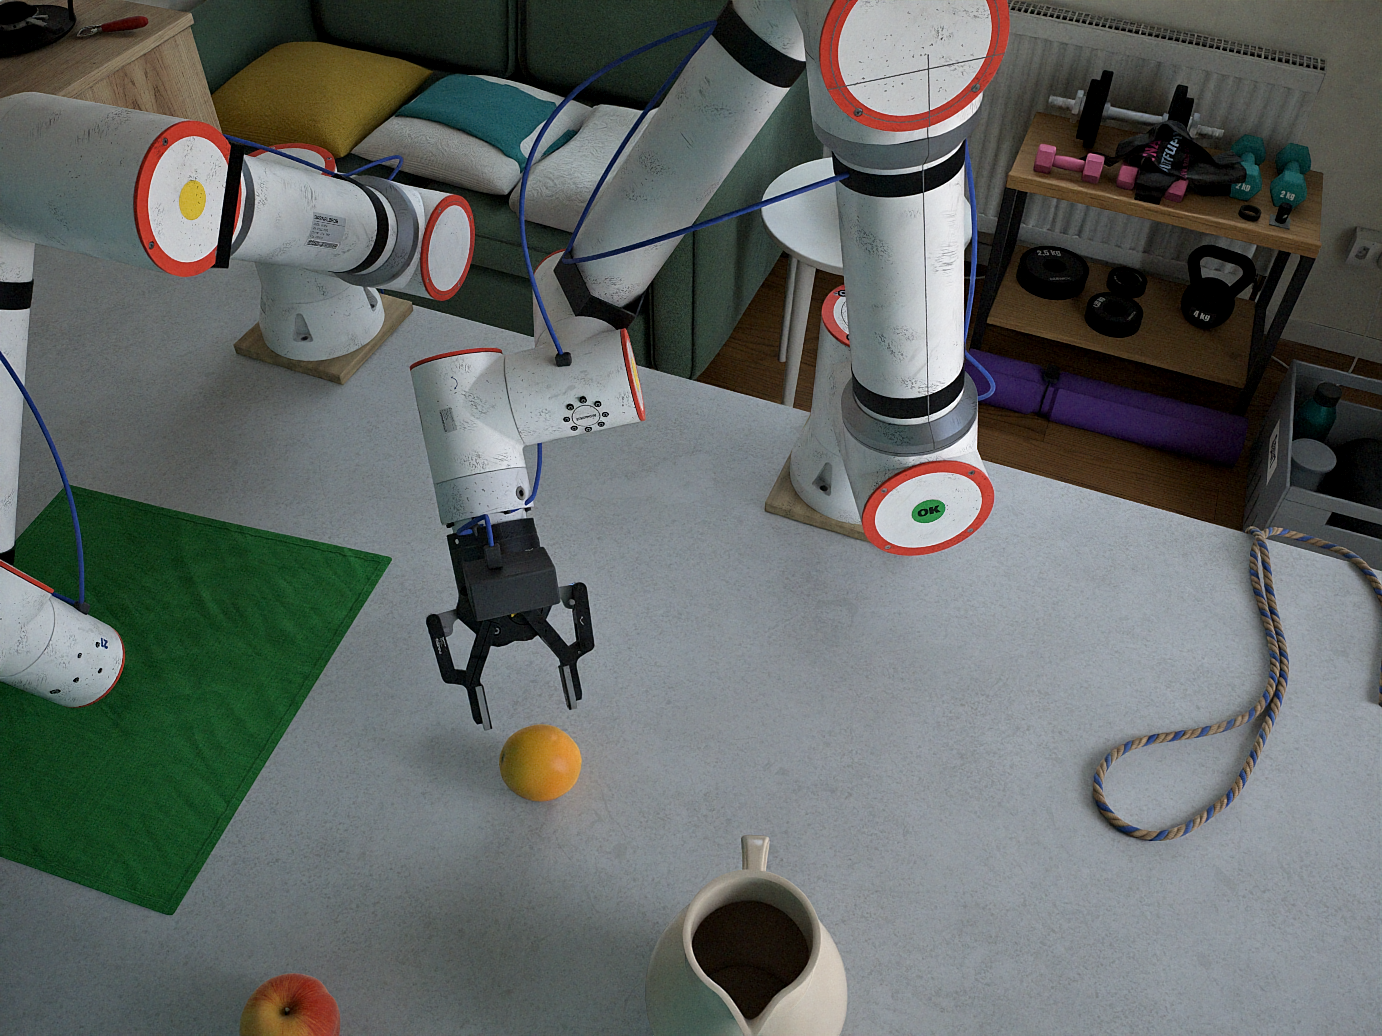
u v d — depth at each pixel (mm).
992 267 2514
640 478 1258
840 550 1188
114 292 1488
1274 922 915
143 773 1002
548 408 941
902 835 969
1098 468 2492
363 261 1149
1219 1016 864
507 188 2363
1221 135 2332
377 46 2827
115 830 964
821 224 2237
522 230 874
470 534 943
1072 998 875
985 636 1113
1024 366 2553
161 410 1330
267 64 2589
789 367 2395
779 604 1139
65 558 1172
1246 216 2262
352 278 1202
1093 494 1245
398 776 1005
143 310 1461
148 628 1112
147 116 833
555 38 2625
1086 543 1197
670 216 940
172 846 955
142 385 1361
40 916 912
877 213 796
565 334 963
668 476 1260
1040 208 2748
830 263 2147
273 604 1134
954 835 969
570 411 944
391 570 1166
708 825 975
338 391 1354
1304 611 1136
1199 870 947
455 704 1057
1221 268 2662
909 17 673
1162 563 1178
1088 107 2356
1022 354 2757
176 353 1402
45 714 1043
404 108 2480
